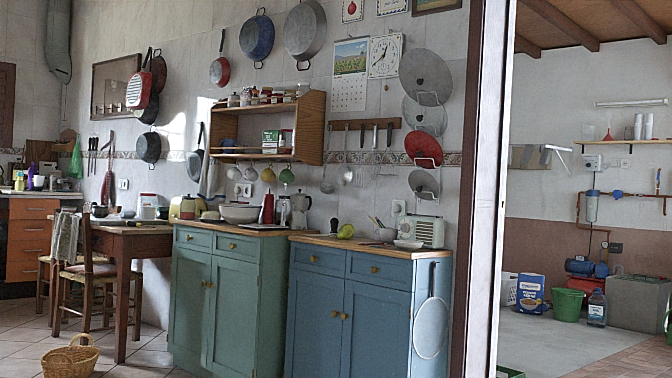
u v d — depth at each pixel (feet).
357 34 10.214
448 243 8.804
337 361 9.009
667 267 17.793
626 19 17.356
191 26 13.896
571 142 19.930
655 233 18.051
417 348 8.218
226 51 12.887
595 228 19.294
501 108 8.911
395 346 8.283
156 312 14.588
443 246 8.863
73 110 18.462
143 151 14.648
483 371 8.872
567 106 20.064
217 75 12.799
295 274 9.727
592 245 19.343
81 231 12.522
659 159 18.039
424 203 9.128
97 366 11.390
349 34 10.246
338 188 10.412
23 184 16.723
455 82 8.808
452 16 8.882
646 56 18.387
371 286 8.589
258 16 11.834
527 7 17.359
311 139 10.481
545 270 20.416
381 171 9.744
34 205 16.797
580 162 19.700
